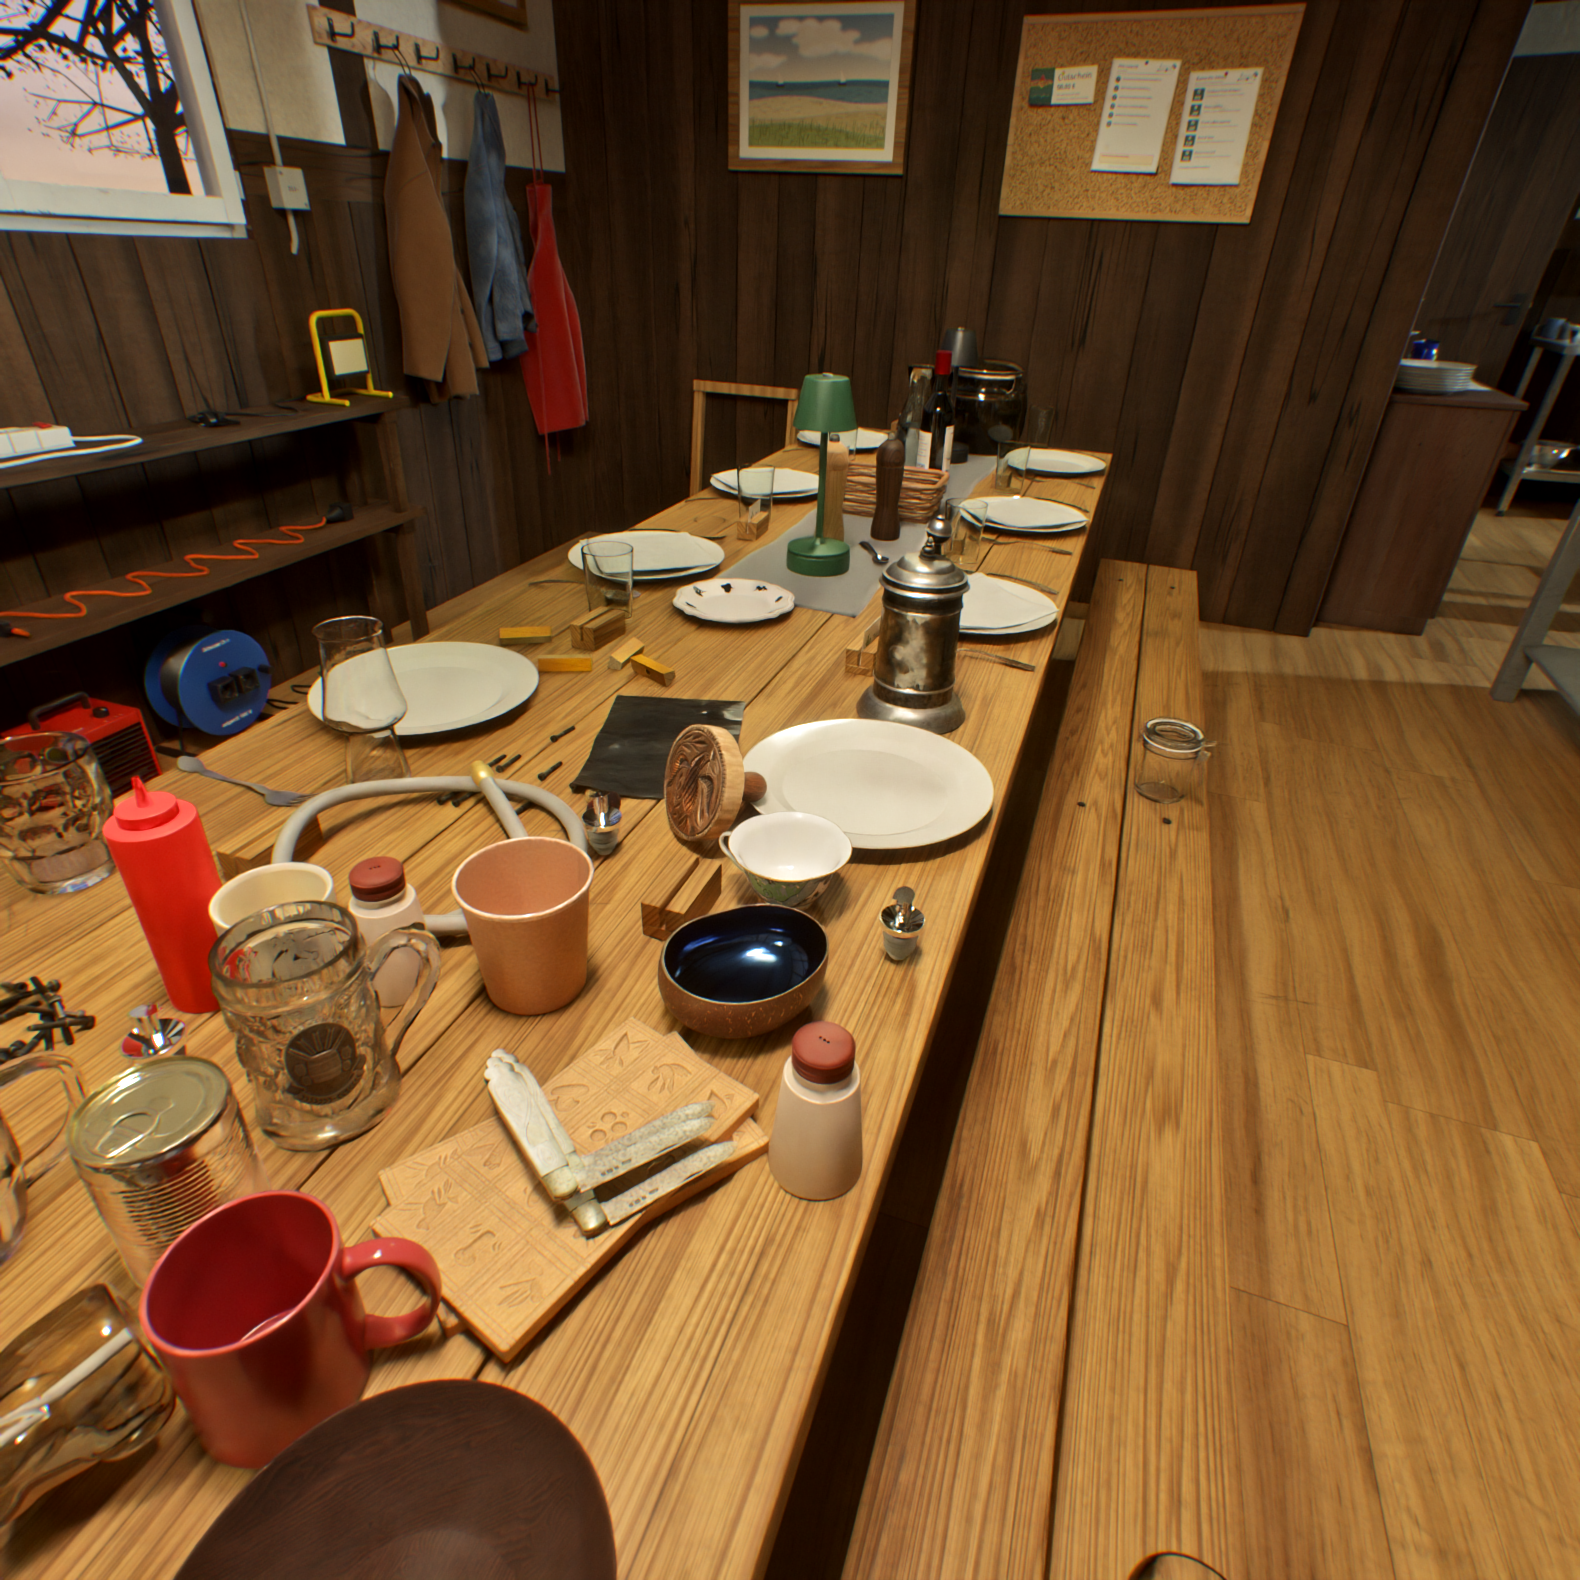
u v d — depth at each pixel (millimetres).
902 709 1151
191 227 2436
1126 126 3094
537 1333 519
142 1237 504
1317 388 3264
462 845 917
